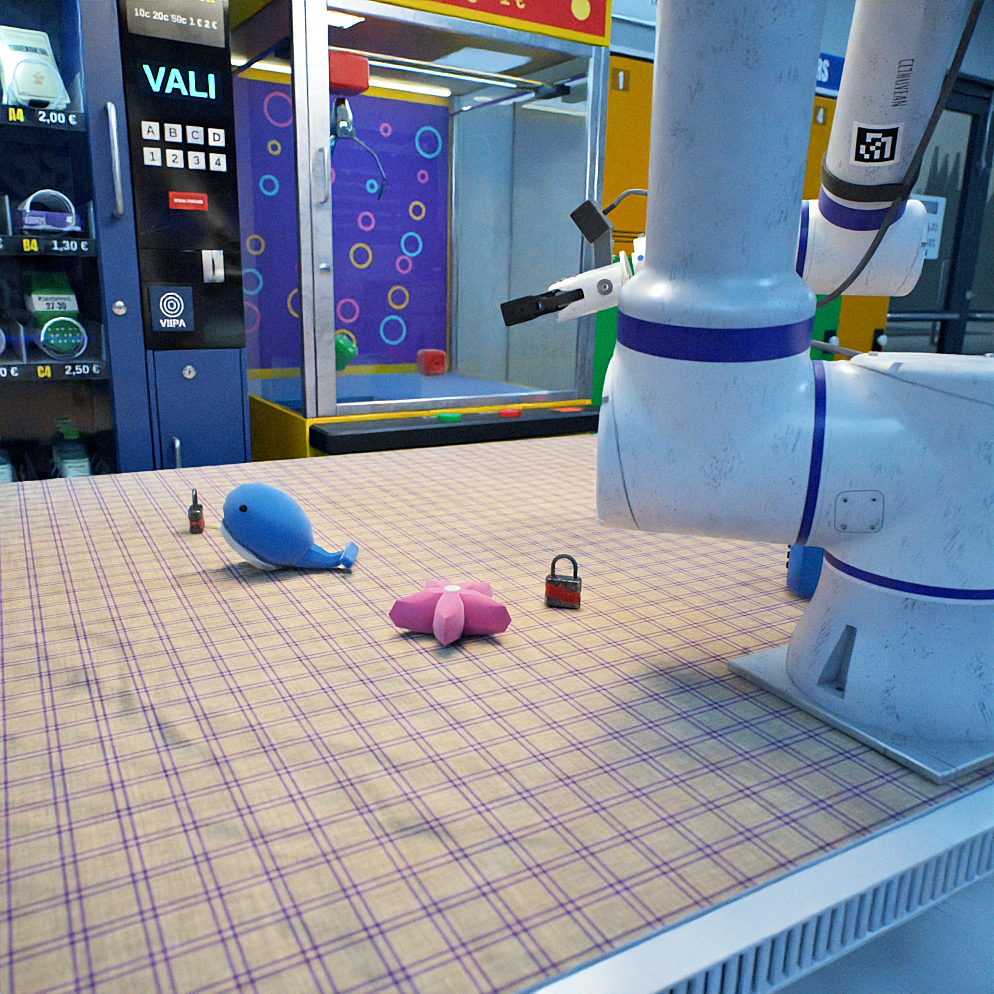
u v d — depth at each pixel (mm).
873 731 675
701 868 527
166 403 1706
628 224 2648
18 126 1810
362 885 505
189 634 848
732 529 710
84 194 1979
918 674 665
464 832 556
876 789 614
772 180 612
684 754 654
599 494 714
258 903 489
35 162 2069
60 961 445
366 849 537
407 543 1152
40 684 739
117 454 1688
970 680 659
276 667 781
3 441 2167
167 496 1362
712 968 458
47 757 629
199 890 498
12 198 2061
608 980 445
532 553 1123
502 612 843
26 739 653
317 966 445
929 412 633
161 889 498
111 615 890
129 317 1635
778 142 602
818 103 2960
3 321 2040
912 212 885
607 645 846
